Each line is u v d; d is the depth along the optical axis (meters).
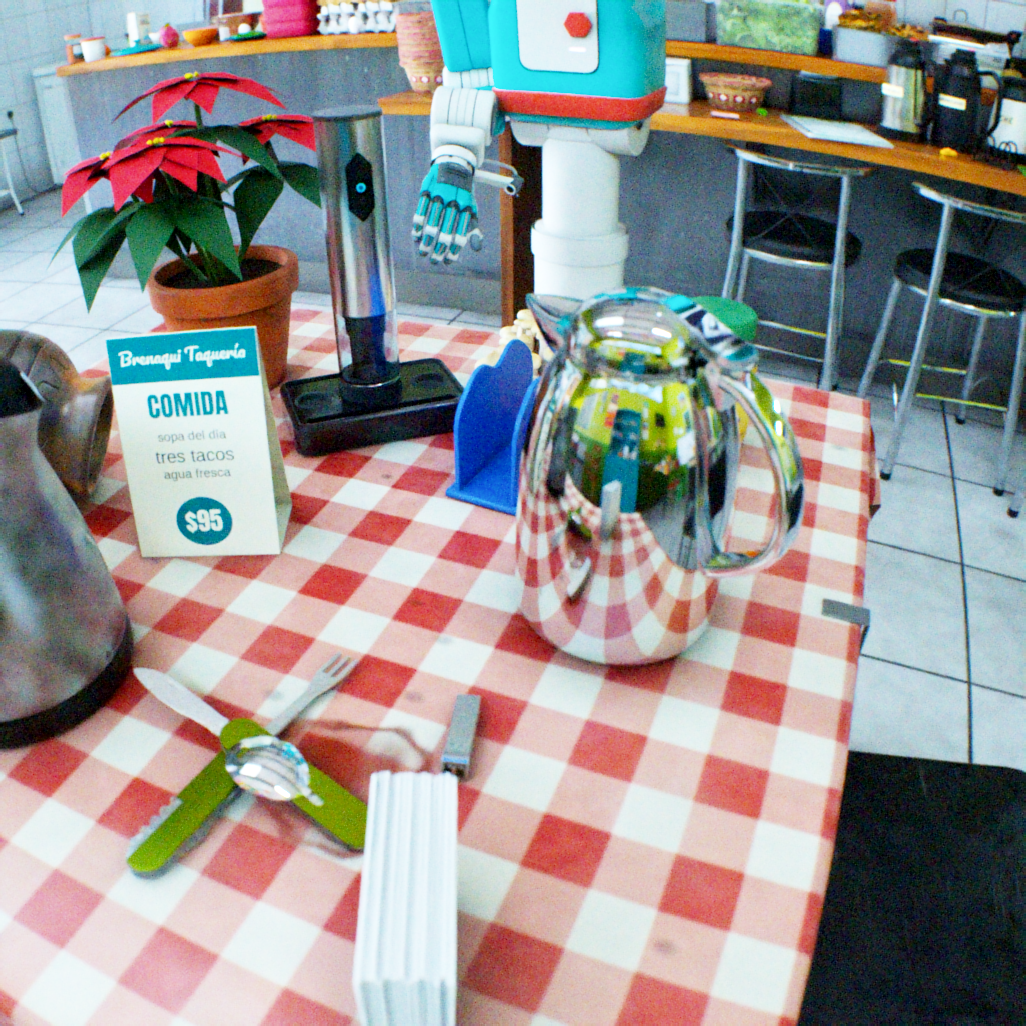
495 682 0.520
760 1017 0.337
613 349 0.418
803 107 1.945
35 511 0.461
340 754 0.484
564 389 0.443
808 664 0.506
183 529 0.635
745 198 1.903
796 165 1.743
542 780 0.459
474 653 0.541
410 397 0.761
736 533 0.617
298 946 0.392
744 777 0.445
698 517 0.444
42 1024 0.362
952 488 1.932
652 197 2.423
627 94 0.817
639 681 0.510
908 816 0.728
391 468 0.721
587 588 0.477
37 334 0.670
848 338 2.366
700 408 0.421
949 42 1.892
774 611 0.547
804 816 0.420
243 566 0.630
